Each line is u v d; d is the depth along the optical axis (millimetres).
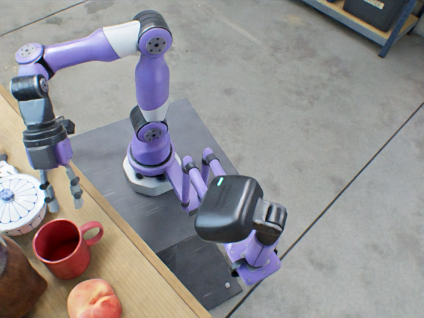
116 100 2152
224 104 2197
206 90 2255
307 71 2427
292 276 1615
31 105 577
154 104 733
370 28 2541
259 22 2710
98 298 608
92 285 615
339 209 1831
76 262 647
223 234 413
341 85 2371
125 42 605
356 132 2142
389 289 1613
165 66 691
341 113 2223
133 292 684
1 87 961
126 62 2351
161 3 2761
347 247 1715
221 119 2125
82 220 760
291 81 2358
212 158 675
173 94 2215
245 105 2204
